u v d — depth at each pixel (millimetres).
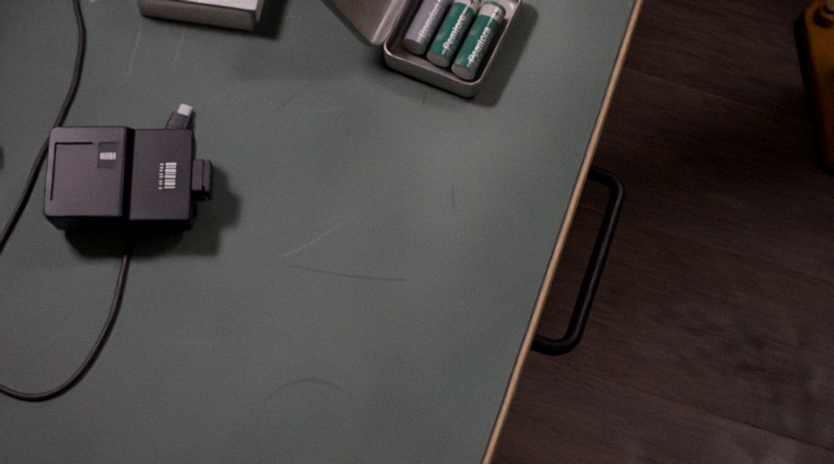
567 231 809
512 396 767
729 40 1757
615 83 849
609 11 867
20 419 755
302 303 785
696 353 1582
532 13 866
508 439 1539
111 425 754
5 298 785
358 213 808
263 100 839
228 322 780
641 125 1704
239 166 821
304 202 811
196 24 862
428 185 816
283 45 855
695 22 1767
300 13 865
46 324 778
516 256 798
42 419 755
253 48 854
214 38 857
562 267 1625
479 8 866
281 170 820
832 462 1528
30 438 751
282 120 834
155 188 781
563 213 809
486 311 784
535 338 854
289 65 849
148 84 844
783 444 1537
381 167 821
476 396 763
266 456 748
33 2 868
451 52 839
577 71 849
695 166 1681
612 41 858
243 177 818
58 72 847
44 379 765
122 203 774
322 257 797
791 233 1645
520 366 773
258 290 788
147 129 792
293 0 869
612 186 899
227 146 826
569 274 1622
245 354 772
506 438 1540
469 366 770
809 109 1716
